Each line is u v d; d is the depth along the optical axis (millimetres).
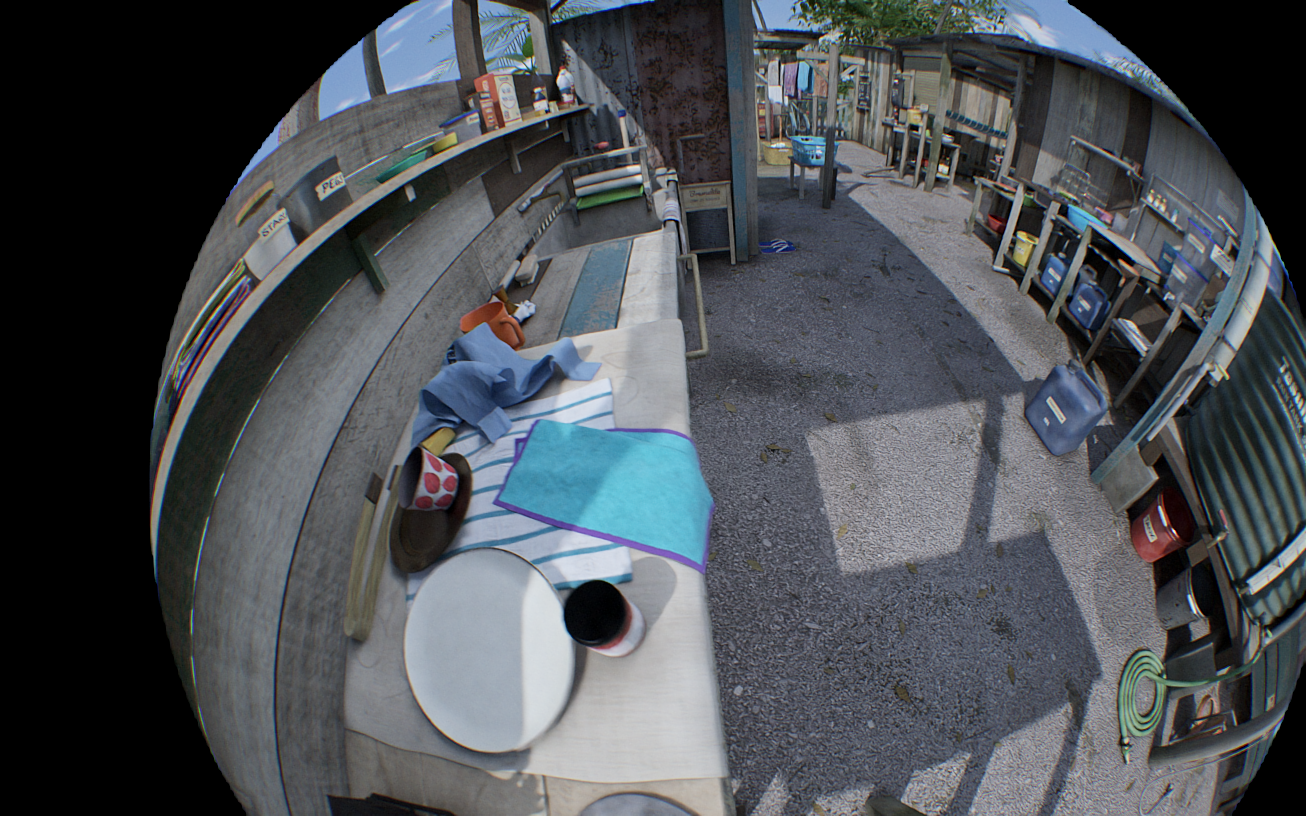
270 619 235
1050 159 1812
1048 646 1078
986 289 2336
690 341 1966
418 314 644
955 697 1041
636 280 956
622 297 945
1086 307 1782
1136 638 1011
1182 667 795
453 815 256
